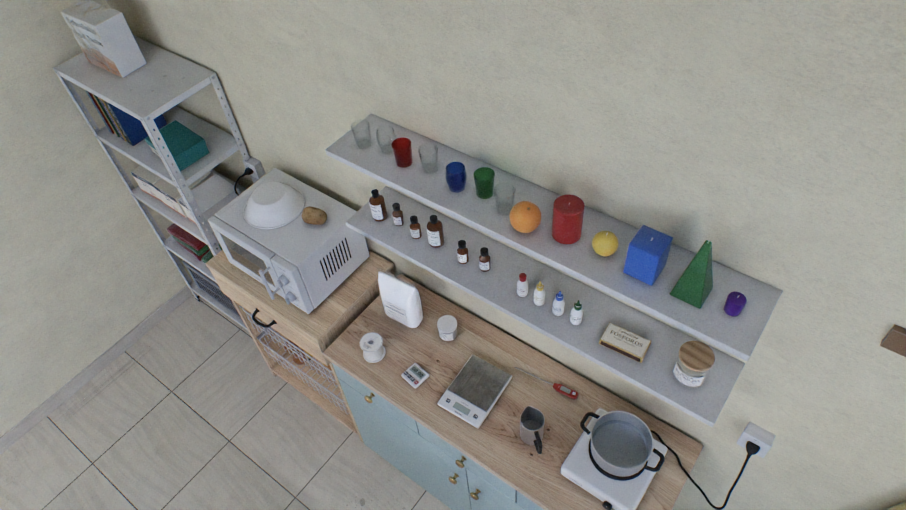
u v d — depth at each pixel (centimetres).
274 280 228.2
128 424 307.0
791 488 181.1
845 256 122.2
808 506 181.6
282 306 234.7
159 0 227.5
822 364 143.6
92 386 322.9
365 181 219.4
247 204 228.6
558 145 150.7
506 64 144.4
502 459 194.1
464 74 154.9
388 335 227.5
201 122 268.0
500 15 136.4
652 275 137.6
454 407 204.9
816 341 140.3
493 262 186.9
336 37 177.1
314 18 177.7
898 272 117.5
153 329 344.2
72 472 292.8
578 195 157.5
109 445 300.4
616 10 118.7
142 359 331.6
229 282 248.1
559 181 158.5
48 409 312.1
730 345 128.8
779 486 184.1
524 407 205.0
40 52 243.6
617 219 154.3
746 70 110.7
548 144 152.5
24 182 258.9
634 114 131.4
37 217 269.2
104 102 248.4
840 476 164.6
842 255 122.4
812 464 168.4
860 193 112.2
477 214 158.8
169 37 241.6
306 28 183.1
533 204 150.0
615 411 186.0
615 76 128.2
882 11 92.5
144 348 336.2
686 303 136.4
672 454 191.3
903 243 113.3
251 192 239.2
